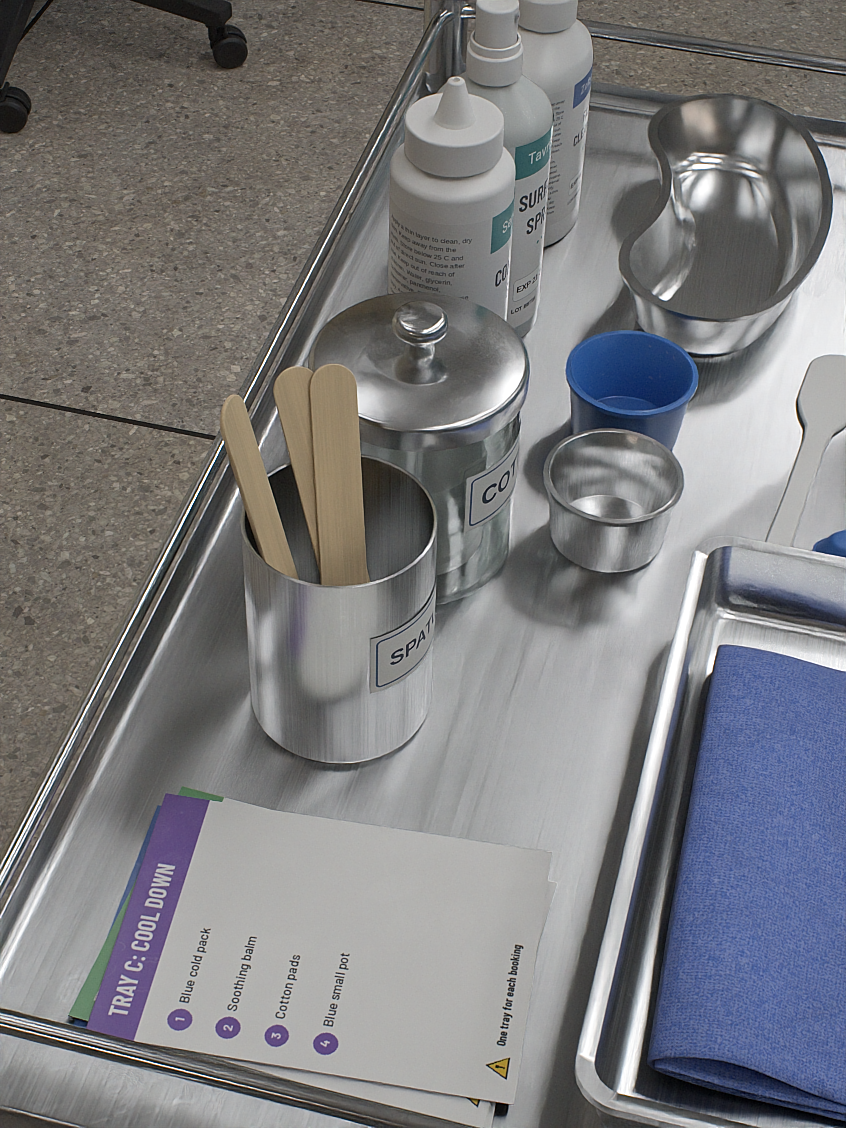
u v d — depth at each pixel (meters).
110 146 2.569
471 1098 0.646
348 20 2.818
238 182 2.517
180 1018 0.663
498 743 0.759
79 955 0.685
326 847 0.716
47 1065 0.654
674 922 0.684
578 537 0.814
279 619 0.699
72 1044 0.601
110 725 0.756
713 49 1.040
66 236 2.423
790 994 0.667
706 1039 0.645
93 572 2.007
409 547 0.745
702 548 0.789
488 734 0.762
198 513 2.074
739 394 0.914
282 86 2.686
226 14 2.658
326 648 0.700
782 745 0.739
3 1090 0.647
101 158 2.549
